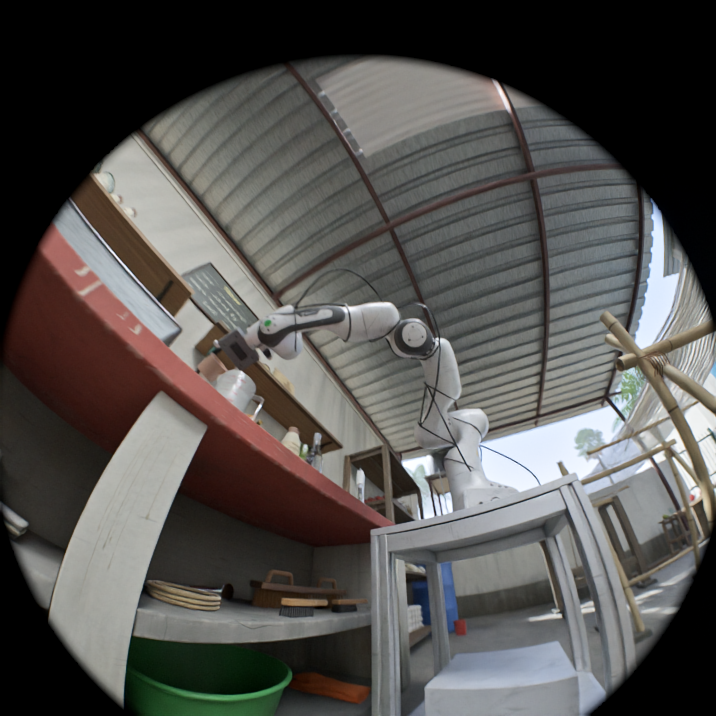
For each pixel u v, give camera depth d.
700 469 0.187
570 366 2.409
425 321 2.269
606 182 0.766
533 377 2.655
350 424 2.264
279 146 1.045
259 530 0.936
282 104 0.761
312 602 0.519
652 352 0.318
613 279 1.424
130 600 0.167
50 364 0.233
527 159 0.892
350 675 0.684
